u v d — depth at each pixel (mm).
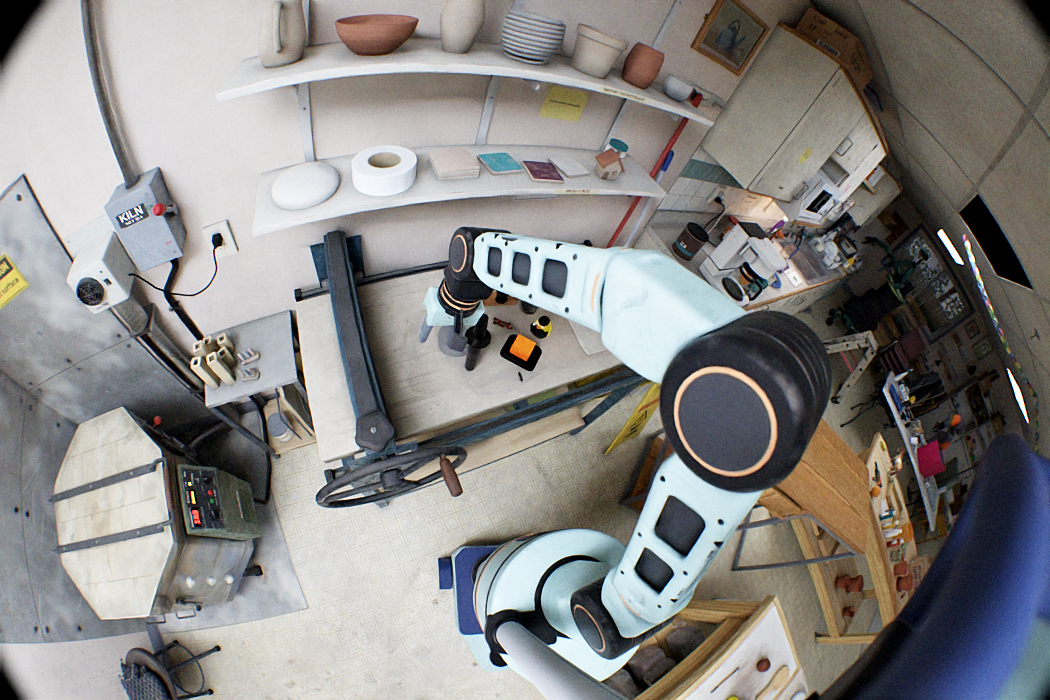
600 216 1482
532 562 592
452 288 478
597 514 1814
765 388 160
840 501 1105
